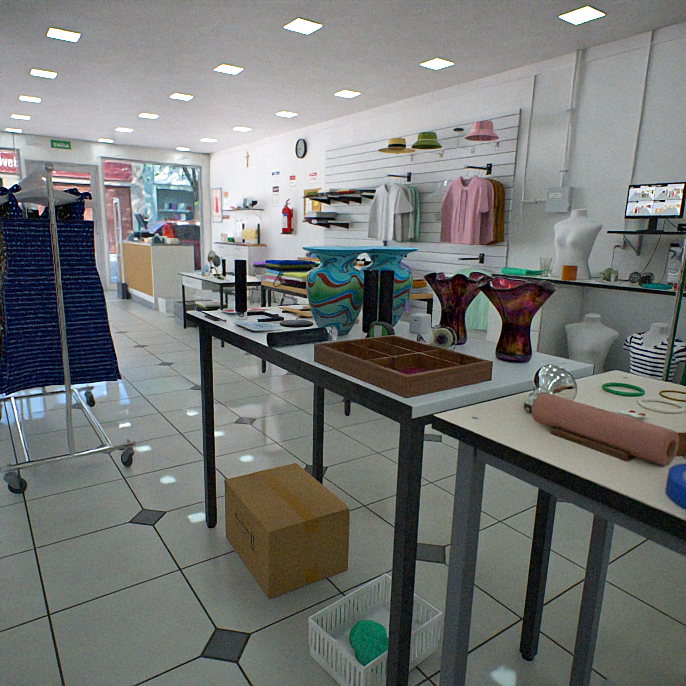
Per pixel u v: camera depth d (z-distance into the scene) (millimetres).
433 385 1008
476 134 4390
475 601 1679
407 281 1631
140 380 3988
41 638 1484
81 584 1710
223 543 1953
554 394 913
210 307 5824
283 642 1492
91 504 2201
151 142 8843
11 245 2102
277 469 2030
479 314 4861
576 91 4020
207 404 1933
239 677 1372
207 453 1972
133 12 3468
